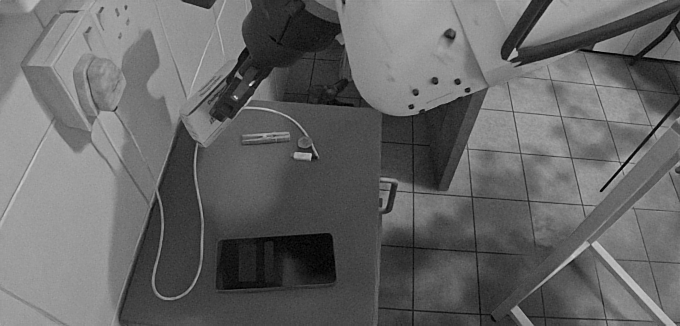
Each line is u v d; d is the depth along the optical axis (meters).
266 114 0.745
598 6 0.242
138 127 0.592
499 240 1.446
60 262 0.435
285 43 0.439
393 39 0.274
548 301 1.328
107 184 0.523
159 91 0.649
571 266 1.391
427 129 1.676
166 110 0.681
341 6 0.313
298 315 0.561
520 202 1.527
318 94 1.415
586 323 1.286
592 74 1.896
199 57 0.804
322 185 0.670
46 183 0.407
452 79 0.283
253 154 0.700
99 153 0.500
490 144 1.667
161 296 0.567
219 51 0.918
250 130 0.726
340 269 0.596
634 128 1.725
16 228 0.368
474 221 1.486
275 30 0.430
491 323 1.292
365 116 0.745
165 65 0.661
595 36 0.238
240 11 1.046
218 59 0.917
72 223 0.454
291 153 0.696
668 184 1.573
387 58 0.279
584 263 1.396
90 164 0.483
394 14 0.272
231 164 0.689
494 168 1.606
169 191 0.660
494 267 1.393
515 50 0.256
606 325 1.281
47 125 0.402
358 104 1.769
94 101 0.403
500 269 1.389
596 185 1.568
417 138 1.678
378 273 0.905
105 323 0.531
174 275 0.587
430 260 1.407
